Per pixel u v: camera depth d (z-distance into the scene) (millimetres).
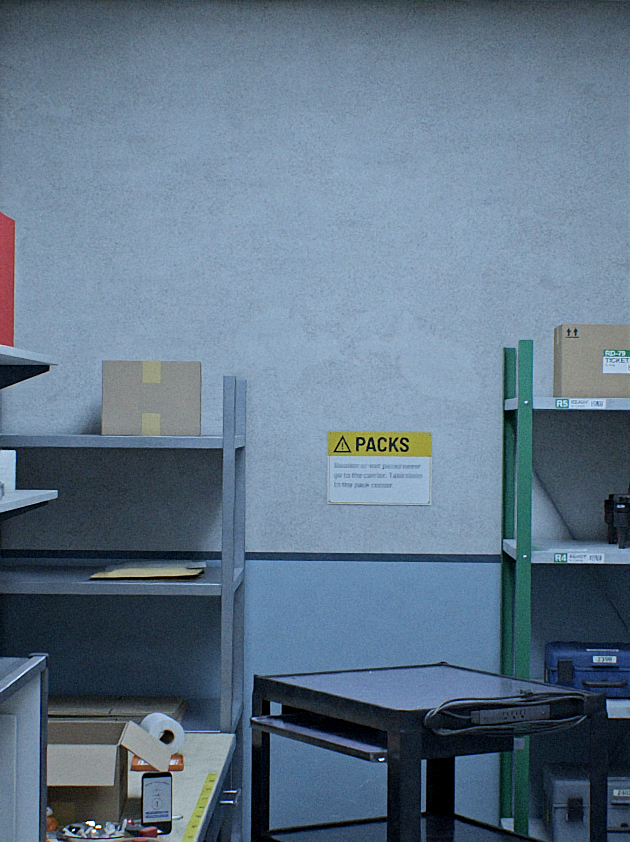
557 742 5580
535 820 5532
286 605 5594
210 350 5597
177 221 5598
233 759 5554
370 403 5589
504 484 5562
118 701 5335
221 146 5596
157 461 5600
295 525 5593
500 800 5531
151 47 5599
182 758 4534
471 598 5584
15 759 2754
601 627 5578
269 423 5594
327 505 5591
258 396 5595
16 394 5607
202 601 5598
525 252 5580
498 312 5582
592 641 5578
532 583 5581
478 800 5584
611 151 5576
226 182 5596
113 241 5602
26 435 5015
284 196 5593
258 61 5594
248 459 5595
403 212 5587
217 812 4507
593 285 5577
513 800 5583
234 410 5004
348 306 5590
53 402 5605
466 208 5583
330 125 5590
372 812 5590
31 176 5606
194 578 5162
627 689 5159
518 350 5051
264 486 5595
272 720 4651
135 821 3846
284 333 5593
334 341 5591
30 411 5606
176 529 5599
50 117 5605
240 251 5595
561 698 4372
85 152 5603
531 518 5028
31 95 5606
